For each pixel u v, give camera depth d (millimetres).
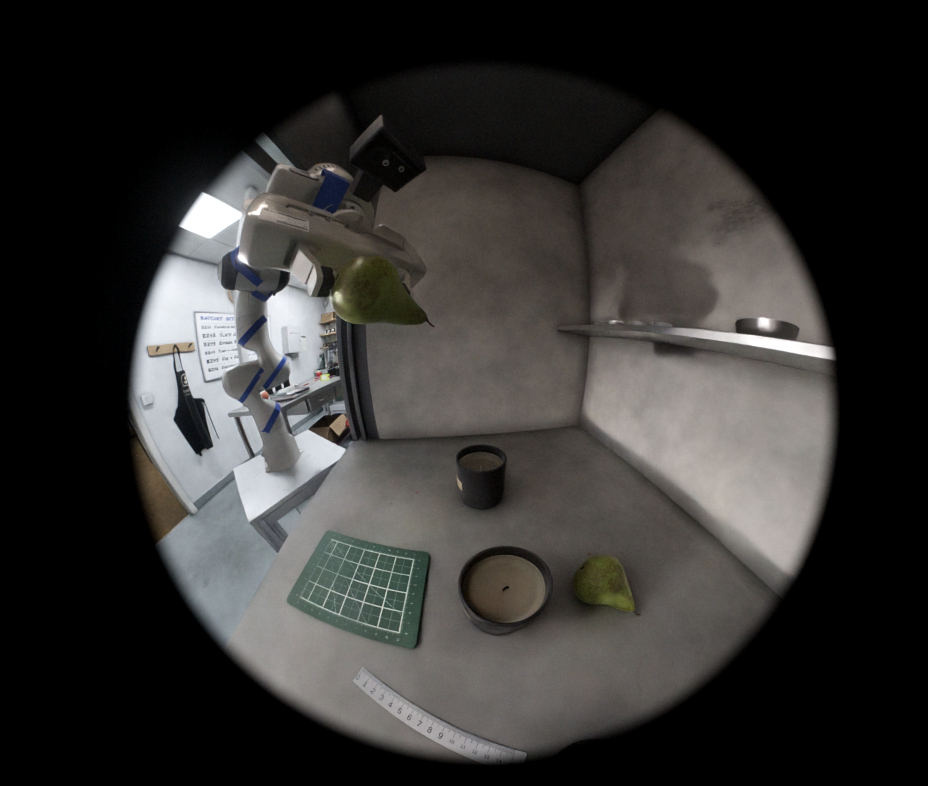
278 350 1783
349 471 349
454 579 170
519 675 60
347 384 431
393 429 499
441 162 232
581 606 121
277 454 385
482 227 348
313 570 126
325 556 153
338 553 165
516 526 255
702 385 186
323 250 81
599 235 331
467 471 267
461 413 519
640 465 340
